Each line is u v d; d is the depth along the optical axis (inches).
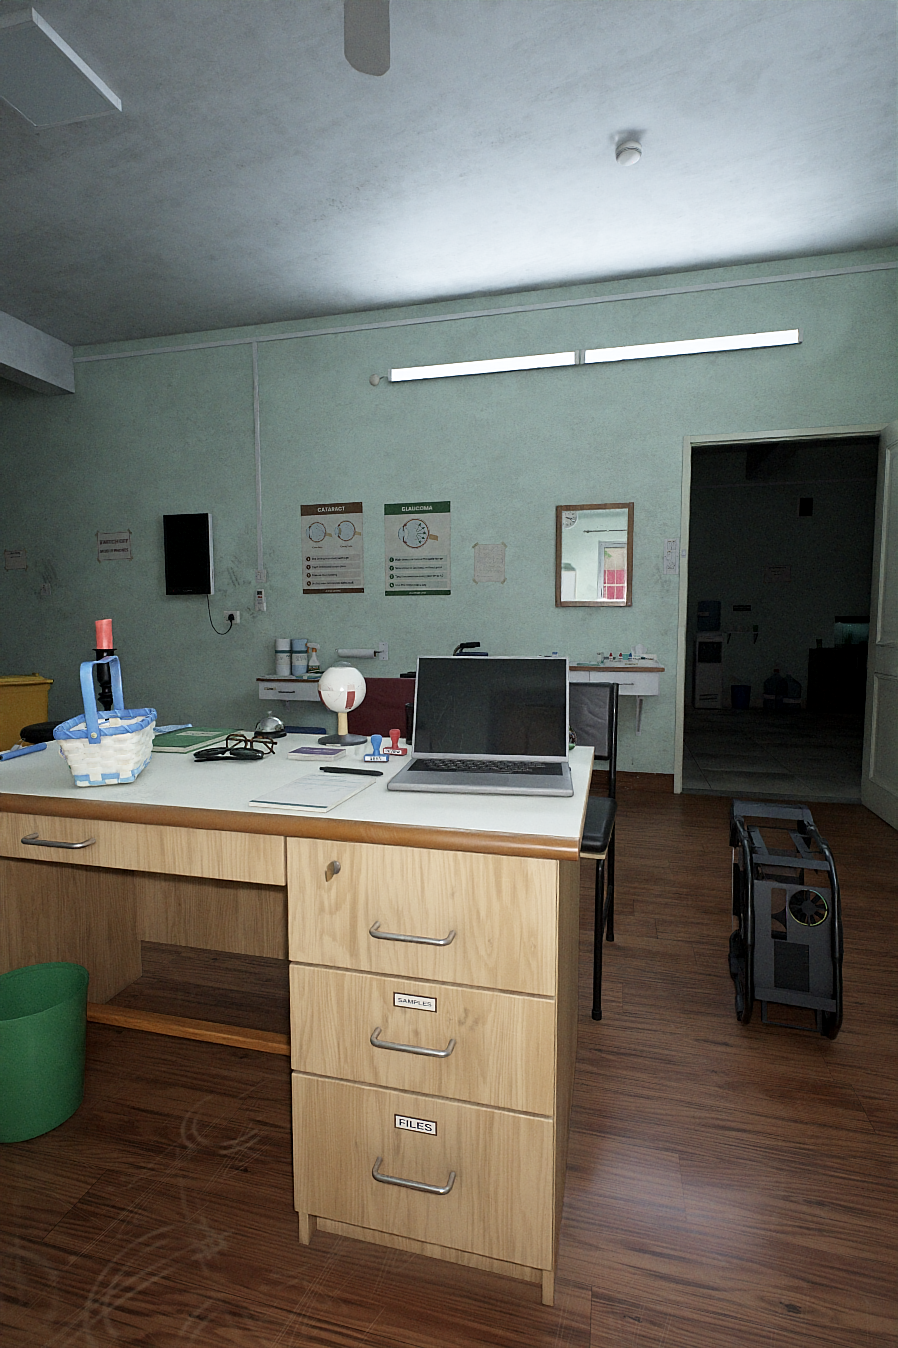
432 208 125.80
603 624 159.40
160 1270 42.28
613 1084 59.09
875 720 141.81
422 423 166.31
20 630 201.81
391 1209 41.33
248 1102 56.93
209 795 45.41
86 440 190.73
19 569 200.05
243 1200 47.34
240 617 183.15
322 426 172.86
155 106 100.93
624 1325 38.96
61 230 132.91
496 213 127.36
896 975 77.20
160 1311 39.78
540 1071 38.22
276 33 88.42
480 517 164.62
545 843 36.20
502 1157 39.23
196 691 188.45
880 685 139.65
